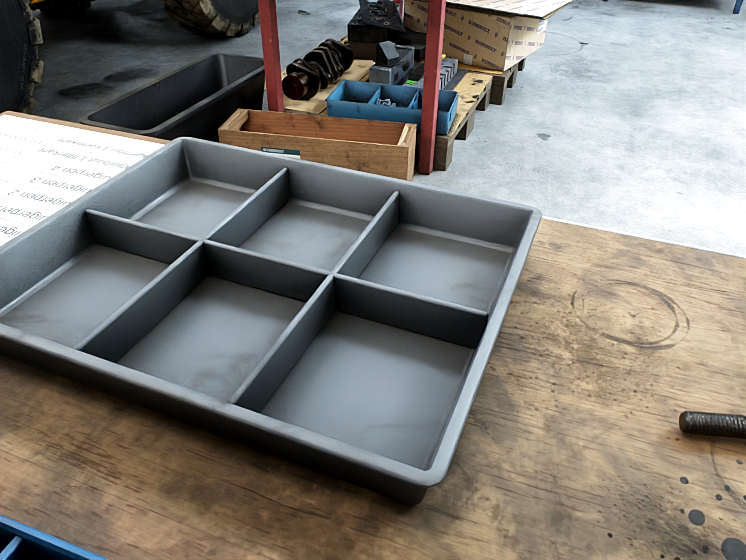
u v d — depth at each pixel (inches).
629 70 139.48
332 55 112.03
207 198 19.20
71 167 20.65
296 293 15.08
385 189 17.75
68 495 10.91
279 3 185.46
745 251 81.06
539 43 131.29
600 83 132.32
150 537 10.30
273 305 15.04
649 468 11.52
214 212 18.52
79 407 12.53
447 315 13.60
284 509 10.74
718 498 11.00
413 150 92.25
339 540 10.30
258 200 17.40
